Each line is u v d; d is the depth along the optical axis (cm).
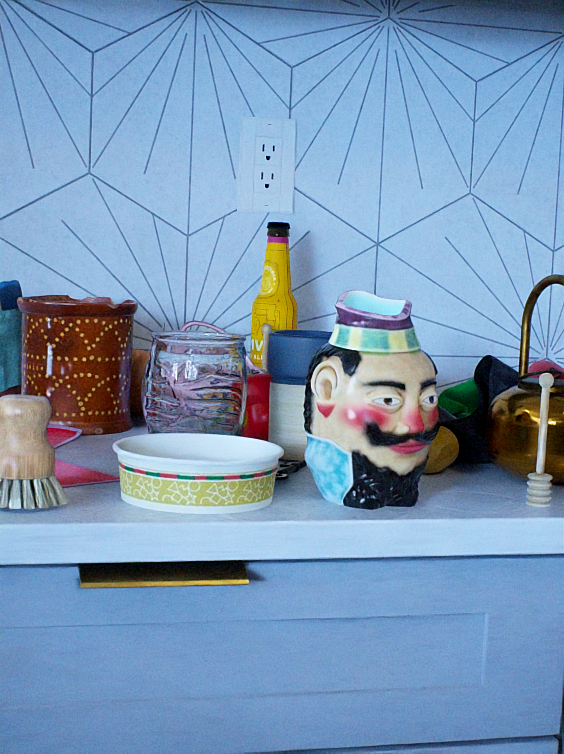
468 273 170.9
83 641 100.9
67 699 101.1
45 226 157.1
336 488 107.5
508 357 173.7
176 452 113.7
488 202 170.5
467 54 167.5
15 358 147.5
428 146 167.6
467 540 104.8
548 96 170.8
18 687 100.0
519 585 108.6
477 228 170.5
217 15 159.3
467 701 108.7
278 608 103.7
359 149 165.5
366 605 105.5
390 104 165.8
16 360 147.6
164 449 113.2
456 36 166.9
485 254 171.2
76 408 137.2
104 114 157.3
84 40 155.7
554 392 119.5
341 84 164.0
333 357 106.9
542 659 109.9
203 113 160.2
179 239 161.2
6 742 99.6
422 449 106.9
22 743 99.9
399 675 107.6
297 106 162.9
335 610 104.9
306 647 105.4
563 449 117.6
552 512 108.6
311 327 166.6
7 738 99.6
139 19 157.0
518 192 171.3
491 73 168.7
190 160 160.5
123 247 159.7
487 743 110.0
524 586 108.8
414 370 105.6
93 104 156.9
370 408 104.4
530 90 170.1
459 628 108.5
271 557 101.0
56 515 99.5
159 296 161.4
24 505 99.5
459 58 167.3
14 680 99.9
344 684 106.5
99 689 101.6
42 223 157.0
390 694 106.9
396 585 105.9
